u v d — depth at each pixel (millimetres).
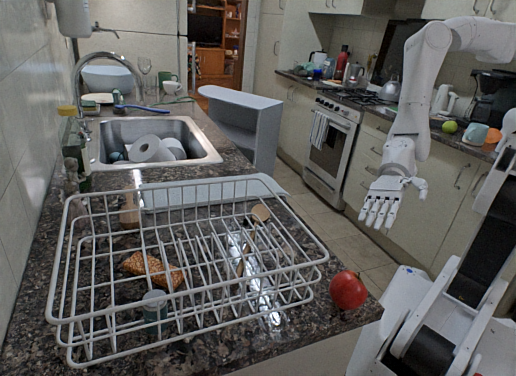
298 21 3095
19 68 692
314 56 3166
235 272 591
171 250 661
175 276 578
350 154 2356
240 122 2305
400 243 2013
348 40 3082
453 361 992
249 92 3902
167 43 1974
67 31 1080
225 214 800
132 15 1834
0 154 524
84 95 1564
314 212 2576
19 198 593
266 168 2207
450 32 850
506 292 1487
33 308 506
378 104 2256
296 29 3125
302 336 511
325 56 3131
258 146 1987
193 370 445
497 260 1095
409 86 855
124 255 633
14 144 600
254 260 660
